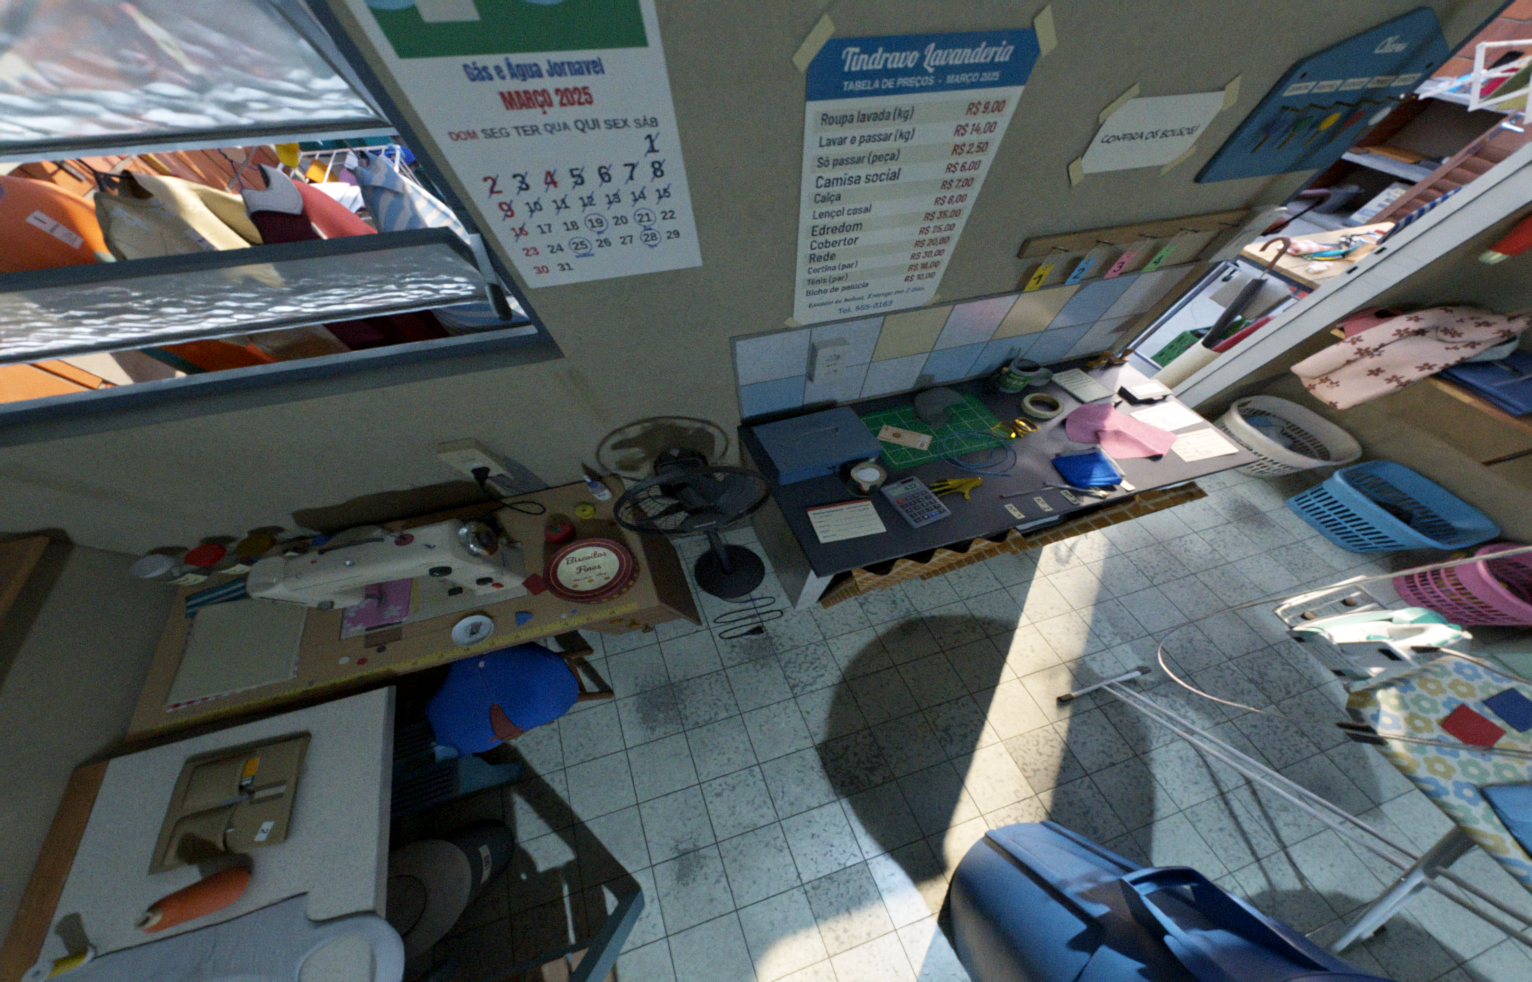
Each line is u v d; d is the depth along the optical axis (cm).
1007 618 165.7
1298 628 79.7
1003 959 91.0
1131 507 117.0
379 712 78.3
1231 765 114.7
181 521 86.3
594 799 132.2
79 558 84.0
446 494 102.8
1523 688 75.5
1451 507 170.7
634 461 112.0
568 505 108.5
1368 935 106.7
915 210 65.9
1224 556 181.8
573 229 54.2
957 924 111.9
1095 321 109.2
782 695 149.5
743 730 143.2
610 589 89.3
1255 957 64.9
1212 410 218.6
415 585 96.0
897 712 146.8
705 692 149.8
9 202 66.0
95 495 74.2
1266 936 68.0
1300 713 147.7
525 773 135.9
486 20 37.0
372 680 84.9
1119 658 157.6
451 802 131.5
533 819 129.3
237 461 75.9
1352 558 181.8
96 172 65.1
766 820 129.7
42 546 74.7
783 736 142.4
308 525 99.2
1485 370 137.5
